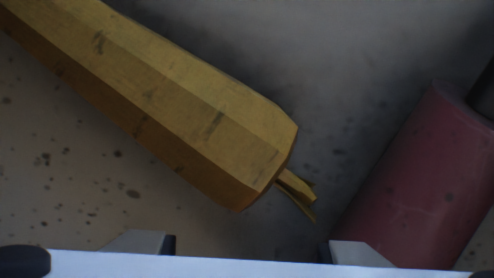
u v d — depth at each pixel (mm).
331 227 326
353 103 306
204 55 301
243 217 326
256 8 293
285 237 329
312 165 316
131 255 108
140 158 318
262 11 294
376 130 309
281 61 301
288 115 308
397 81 302
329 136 311
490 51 296
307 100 306
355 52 298
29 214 330
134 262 106
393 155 285
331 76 302
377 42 296
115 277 101
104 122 313
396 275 107
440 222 279
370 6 291
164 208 326
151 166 319
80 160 319
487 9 290
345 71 301
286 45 298
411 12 292
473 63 298
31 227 332
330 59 299
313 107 307
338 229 296
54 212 329
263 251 331
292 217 325
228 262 108
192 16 295
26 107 312
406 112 306
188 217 327
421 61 298
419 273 108
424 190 277
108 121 313
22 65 305
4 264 98
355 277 105
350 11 292
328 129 310
